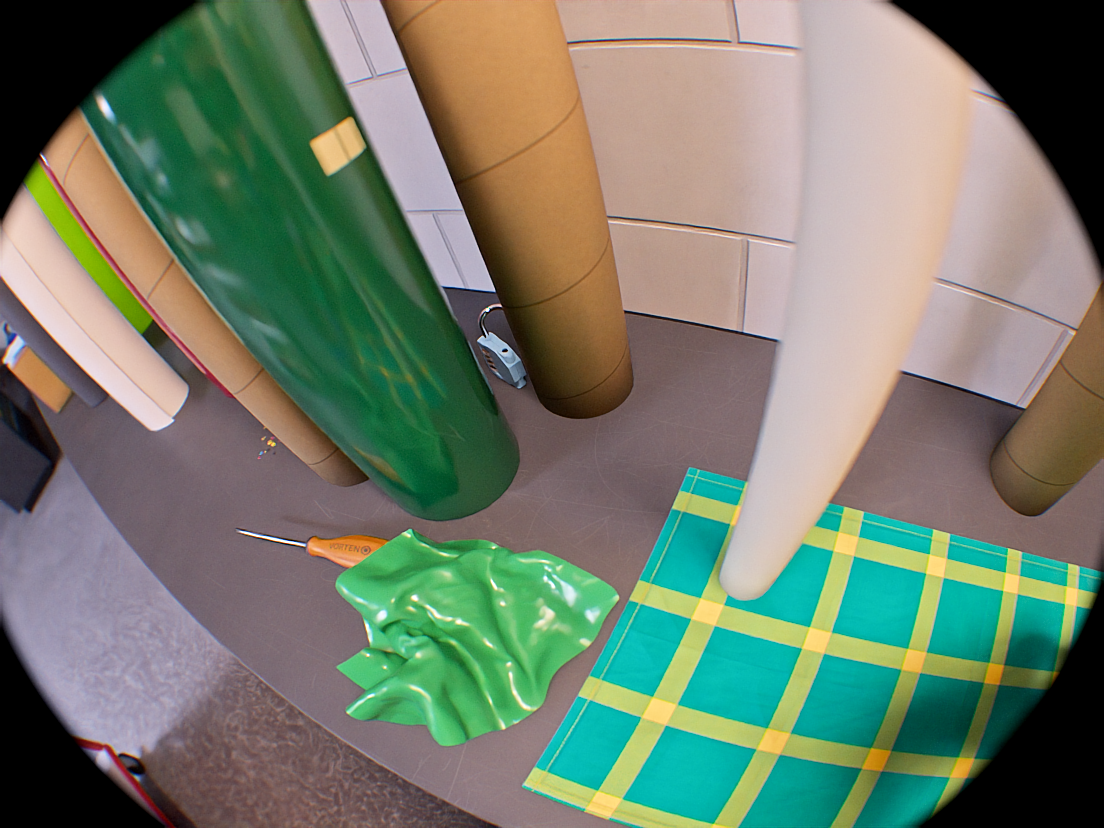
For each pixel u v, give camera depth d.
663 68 0.273
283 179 0.168
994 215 0.230
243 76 0.126
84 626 1.471
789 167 0.301
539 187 0.258
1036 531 0.272
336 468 0.424
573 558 0.369
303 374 0.252
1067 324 0.246
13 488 1.913
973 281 0.286
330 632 0.363
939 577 0.284
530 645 0.329
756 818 0.216
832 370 0.121
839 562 0.317
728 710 0.274
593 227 0.297
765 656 0.291
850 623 0.287
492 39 0.179
